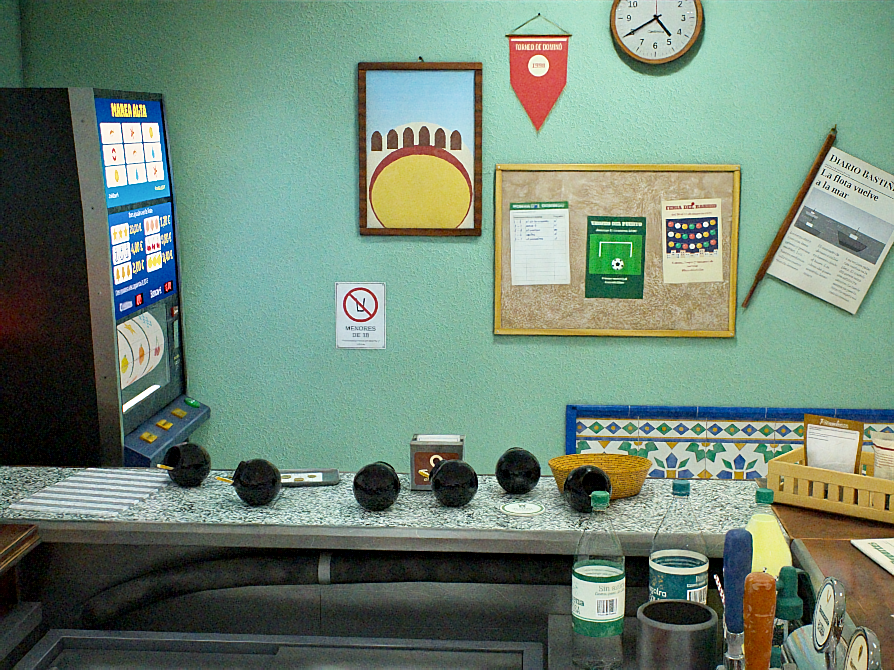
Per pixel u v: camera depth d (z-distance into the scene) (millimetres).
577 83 3872
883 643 1997
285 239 4001
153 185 3752
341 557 2624
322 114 3937
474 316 3997
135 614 2724
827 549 2439
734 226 3888
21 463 3408
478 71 3871
